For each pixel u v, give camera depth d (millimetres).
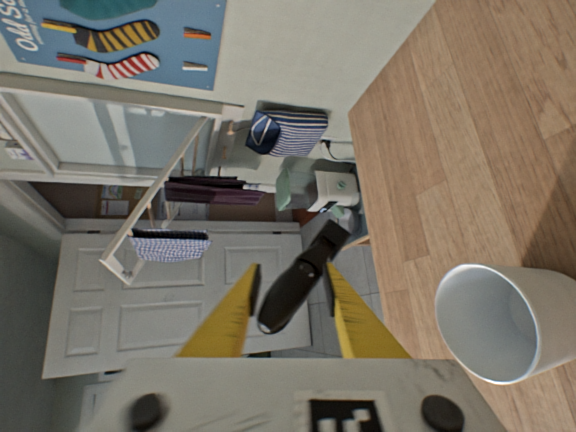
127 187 2925
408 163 340
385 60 1038
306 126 1214
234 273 2756
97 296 2372
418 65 330
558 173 204
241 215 3203
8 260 2444
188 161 1536
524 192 224
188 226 2787
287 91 1139
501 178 241
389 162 371
